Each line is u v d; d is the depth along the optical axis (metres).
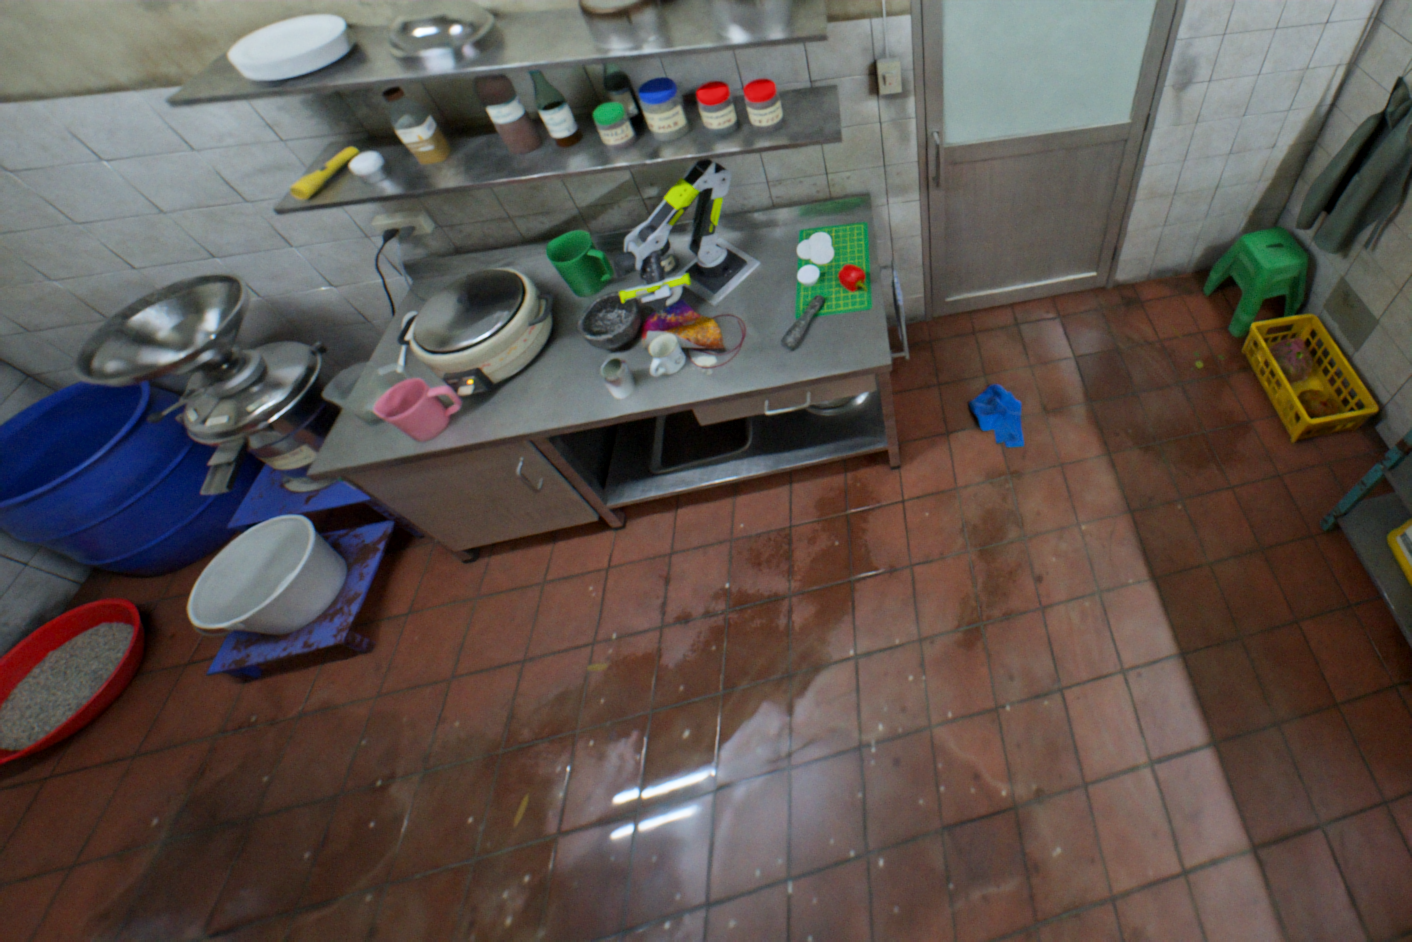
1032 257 2.762
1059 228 2.675
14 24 1.408
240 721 1.831
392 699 1.871
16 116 1.527
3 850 1.639
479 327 1.710
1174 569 2.143
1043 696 1.892
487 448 1.727
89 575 2.095
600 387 1.797
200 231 1.821
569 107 1.823
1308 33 2.256
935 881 1.617
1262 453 2.437
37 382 2.026
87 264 1.810
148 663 1.927
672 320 1.846
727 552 2.166
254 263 1.926
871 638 1.993
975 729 1.835
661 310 1.846
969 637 1.996
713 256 2.015
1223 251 3.027
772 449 2.239
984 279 2.785
